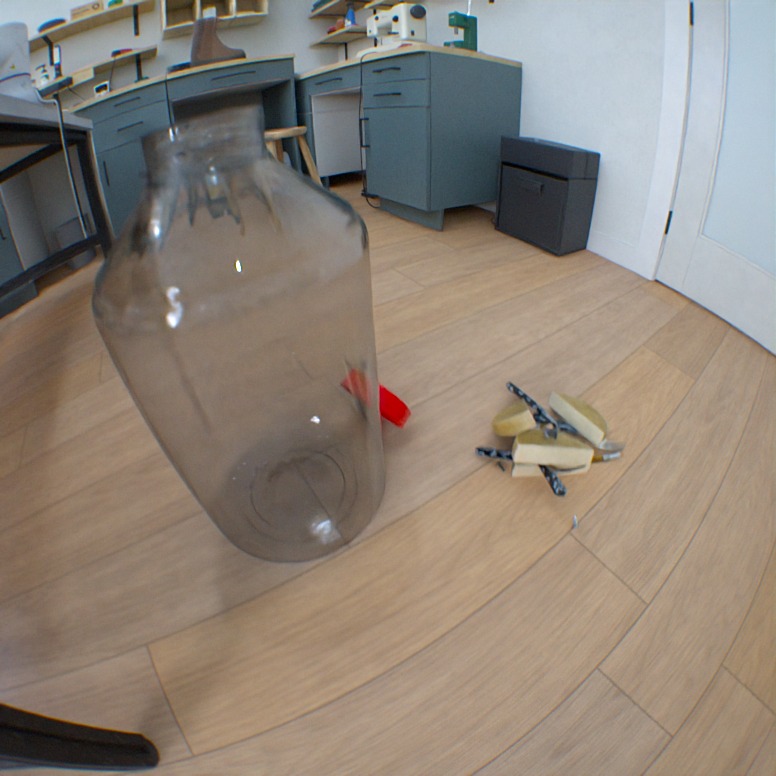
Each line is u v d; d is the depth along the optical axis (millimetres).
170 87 1237
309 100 1696
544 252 1328
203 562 487
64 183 1494
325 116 1800
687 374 791
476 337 903
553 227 1242
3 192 952
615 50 823
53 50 828
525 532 528
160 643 377
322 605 451
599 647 378
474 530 537
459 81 1089
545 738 294
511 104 1264
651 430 663
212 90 1392
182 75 1219
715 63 567
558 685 348
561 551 498
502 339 897
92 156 1530
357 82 1310
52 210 1528
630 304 1047
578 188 1137
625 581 446
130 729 261
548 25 948
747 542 442
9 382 829
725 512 498
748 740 186
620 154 1065
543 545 509
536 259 1272
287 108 1760
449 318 968
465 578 480
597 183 1211
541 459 552
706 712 254
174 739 270
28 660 278
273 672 373
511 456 591
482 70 1100
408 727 324
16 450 616
